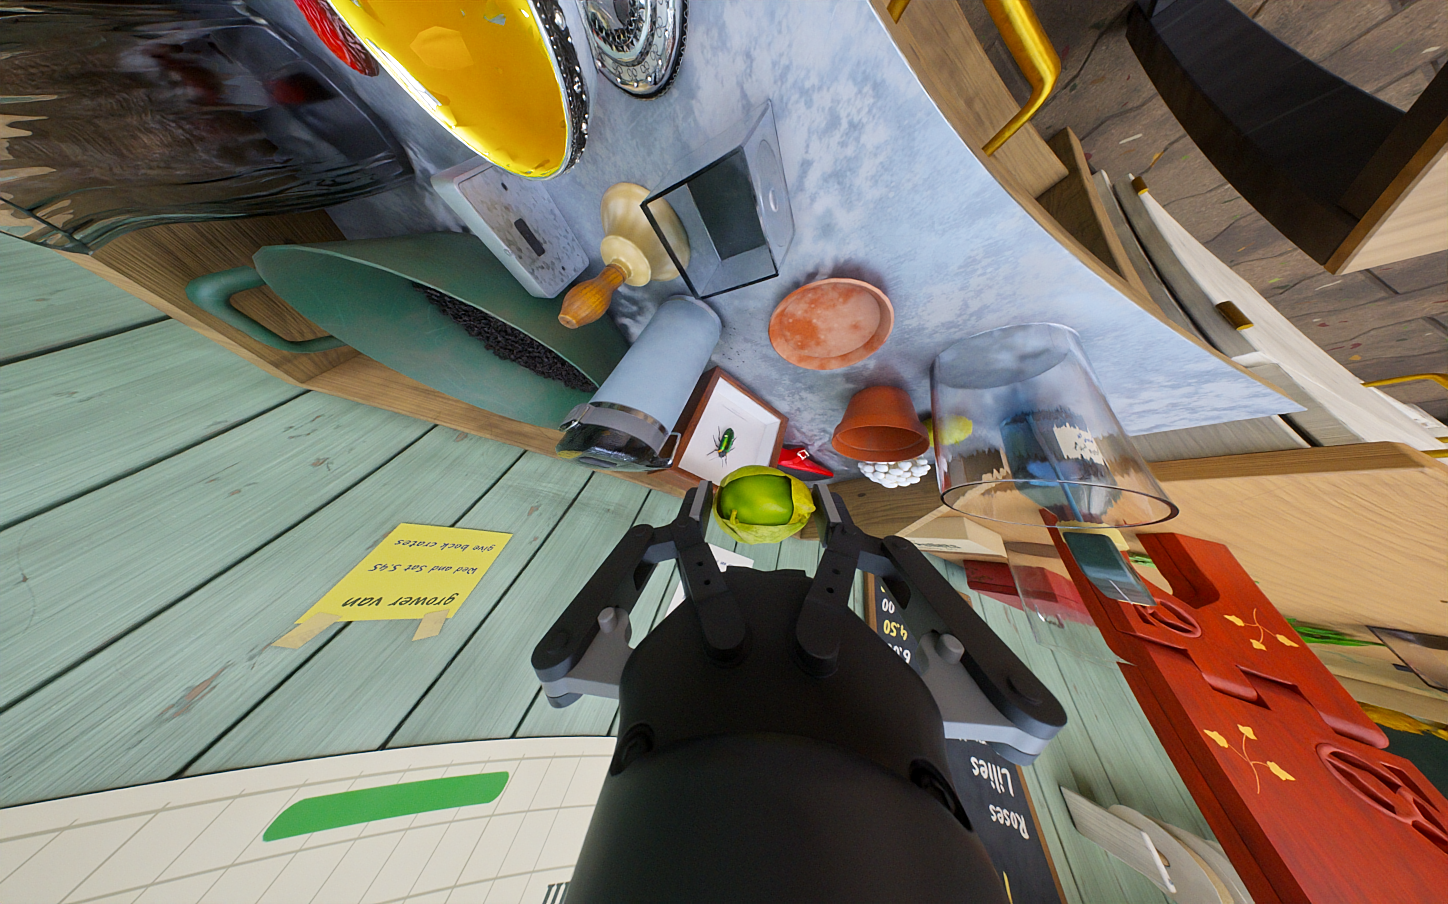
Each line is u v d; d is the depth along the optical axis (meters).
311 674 0.429
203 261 0.367
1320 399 0.450
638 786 0.067
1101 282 0.292
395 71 0.160
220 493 0.452
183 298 0.371
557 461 0.605
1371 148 0.343
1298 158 0.366
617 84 0.243
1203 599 0.514
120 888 0.376
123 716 0.393
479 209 0.270
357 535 0.473
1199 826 1.014
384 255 0.308
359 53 0.274
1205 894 0.776
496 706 0.472
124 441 0.448
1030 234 0.269
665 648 0.100
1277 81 0.433
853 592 0.816
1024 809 0.778
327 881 0.405
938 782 0.081
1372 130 0.353
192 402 0.475
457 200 0.264
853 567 0.119
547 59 0.192
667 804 0.062
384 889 0.415
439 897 0.426
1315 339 1.120
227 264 0.379
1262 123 0.408
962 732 0.095
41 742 0.382
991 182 0.249
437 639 0.468
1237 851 0.404
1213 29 0.540
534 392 0.561
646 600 0.585
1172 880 0.797
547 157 0.183
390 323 0.447
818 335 0.372
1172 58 0.551
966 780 0.741
